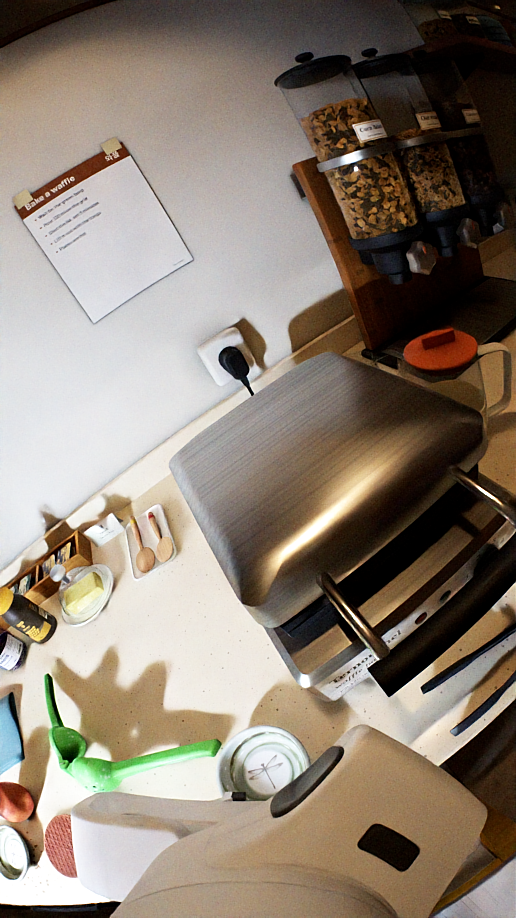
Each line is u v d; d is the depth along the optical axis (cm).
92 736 38.7
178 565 54.6
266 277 63.3
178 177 48.5
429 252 46.2
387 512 23.8
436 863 5.9
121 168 44.0
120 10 25.0
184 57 35.5
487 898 11.8
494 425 44.5
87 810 11.9
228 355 60.8
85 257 49.5
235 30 33.9
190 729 35.2
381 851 6.3
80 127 37.7
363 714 29.2
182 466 36.8
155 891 5.2
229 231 56.5
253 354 70.0
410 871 5.8
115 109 37.9
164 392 66.7
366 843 6.5
